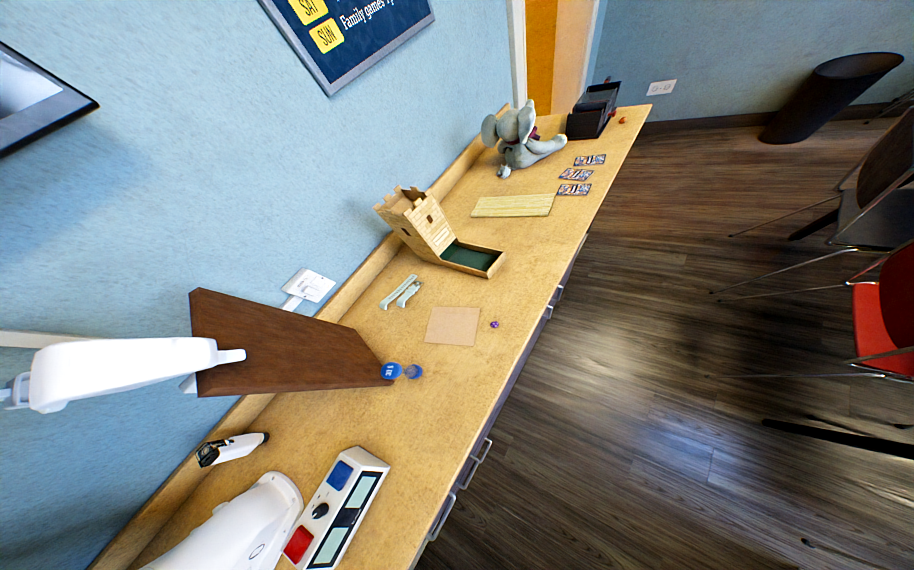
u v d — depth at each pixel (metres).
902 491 0.760
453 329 0.550
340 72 0.442
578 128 0.759
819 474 0.823
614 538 0.878
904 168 0.589
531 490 1.013
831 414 0.887
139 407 0.410
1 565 0.354
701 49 1.454
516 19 0.782
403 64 0.548
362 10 0.431
